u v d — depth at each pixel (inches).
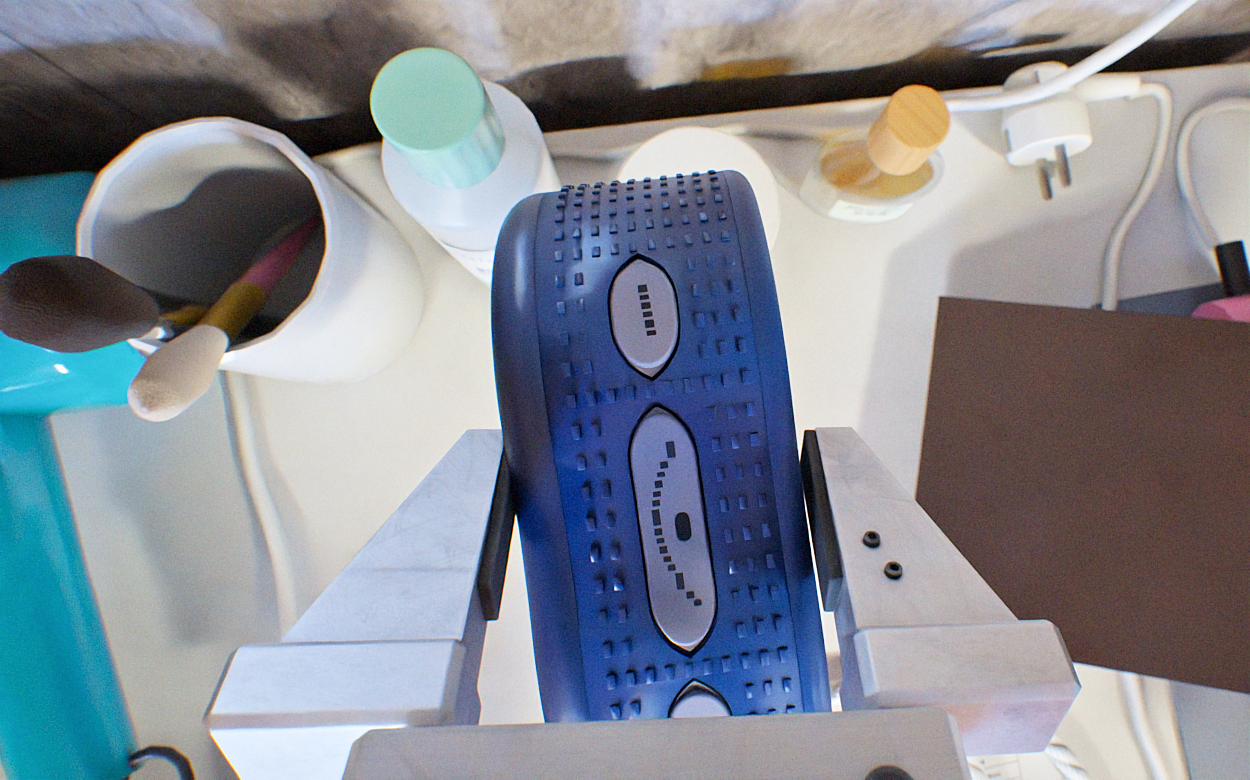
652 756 3.61
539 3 11.94
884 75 16.43
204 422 13.46
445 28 12.21
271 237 13.63
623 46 13.62
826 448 5.85
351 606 4.57
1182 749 14.70
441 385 13.93
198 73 12.38
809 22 13.77
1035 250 15.32
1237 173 15.94
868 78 16.46
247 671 4.15
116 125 13.60
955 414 14.00
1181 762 14.67
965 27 14.81
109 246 10.15
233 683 4.09
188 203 11.35
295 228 12.75
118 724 11.32
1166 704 14.75
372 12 11.50
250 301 10.38
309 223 13.14
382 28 11.94
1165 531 12.91
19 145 13.79
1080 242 15.44
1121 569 12.96
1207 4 15.31
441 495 5.26
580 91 15.07
